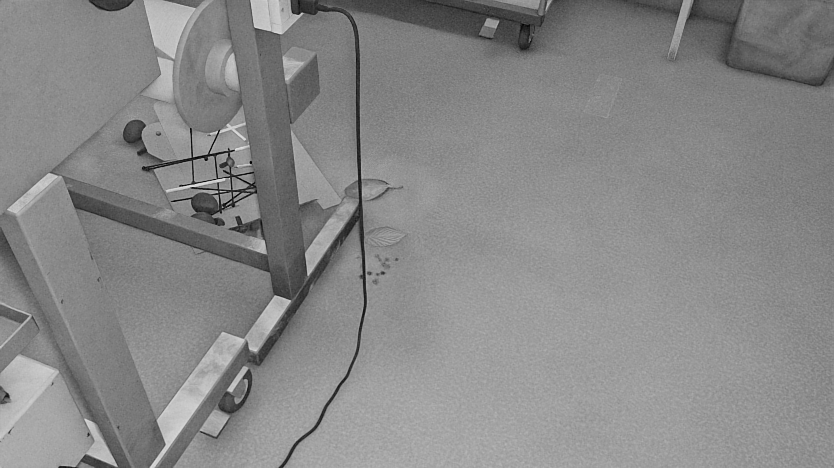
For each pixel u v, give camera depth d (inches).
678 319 74.78
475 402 67.90
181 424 57.28
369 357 70.96
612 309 75.47
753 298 76.81
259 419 66.29
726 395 68.94
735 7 111.57
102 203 75.53
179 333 72.39
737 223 84.14
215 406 60.76
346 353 71.22
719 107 98.72
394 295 76.12
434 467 63.55
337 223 80.04
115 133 92.58
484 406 67.64
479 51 106.52
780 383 69.94
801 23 97.51
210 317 73.76
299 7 52.13
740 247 81.64
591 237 82.20
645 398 68.55
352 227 82.13
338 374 69.61
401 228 82.54
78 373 45.73
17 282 76.26
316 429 65.74
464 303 75.60
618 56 106.38
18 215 36.62
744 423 67.01
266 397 67.81
